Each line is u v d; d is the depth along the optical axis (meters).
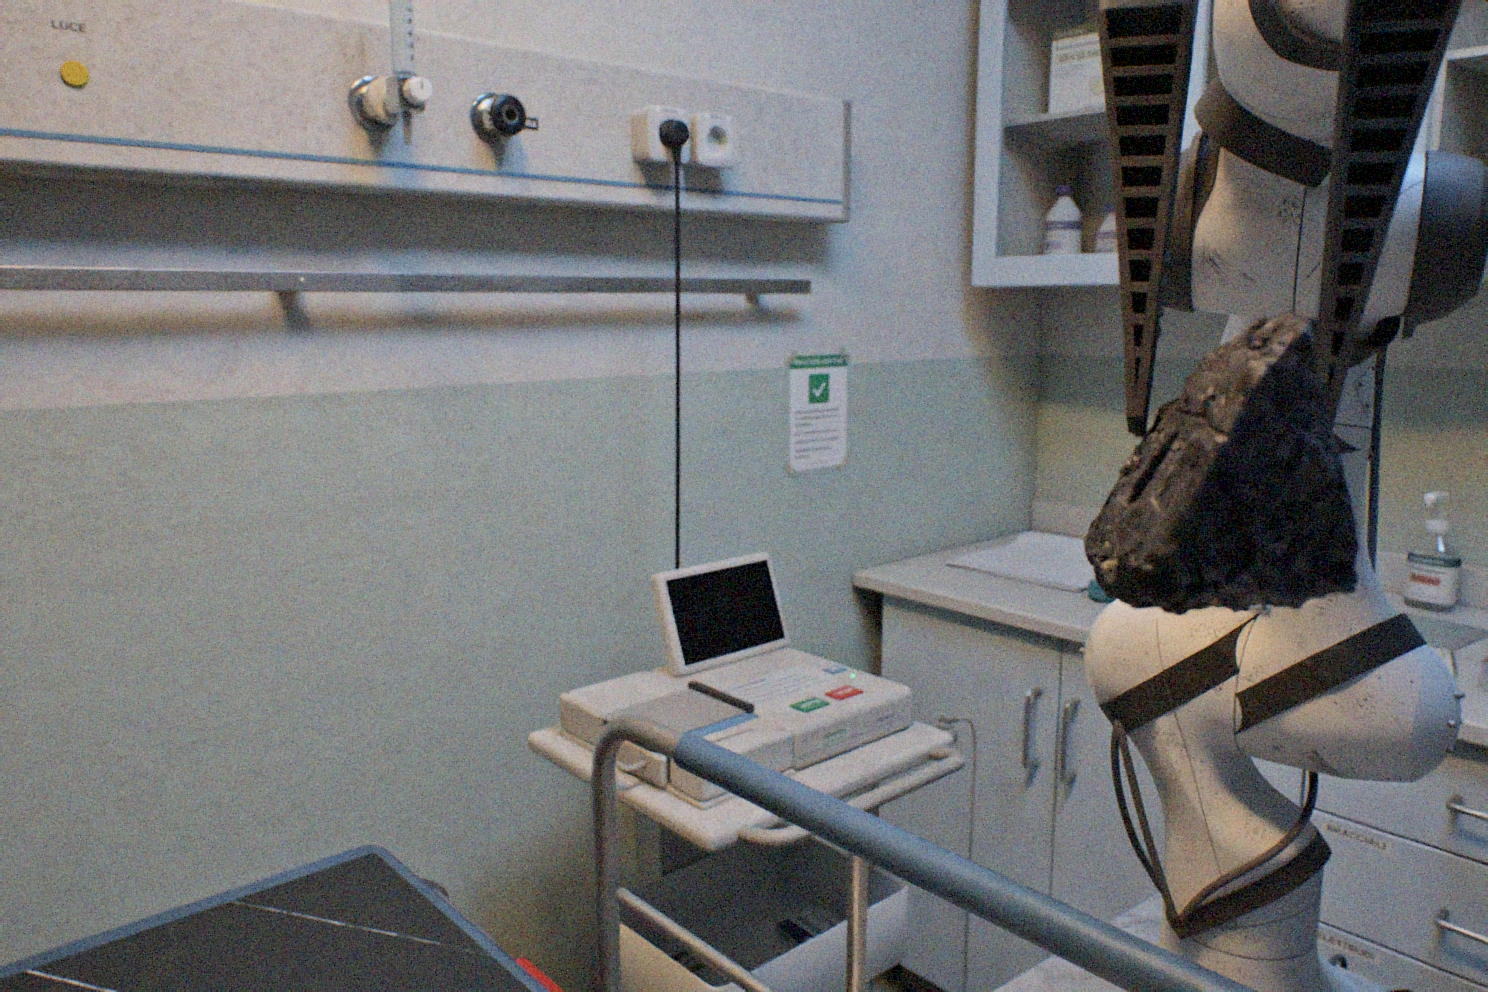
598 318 1.696
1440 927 1.419
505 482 1.623
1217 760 0.812
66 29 1.124
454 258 1.526
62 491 1.246
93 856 1.314
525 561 1.663
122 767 1.323
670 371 1.802
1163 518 0.227
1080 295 2.410
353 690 1.506
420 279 1.443
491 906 1.698
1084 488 2.456
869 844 0.727
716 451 1.889
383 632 1.525
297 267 1.387
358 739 1.520
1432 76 0.250
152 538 1.314
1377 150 0.260
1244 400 0.221
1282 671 0.761
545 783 1.737
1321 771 0.772
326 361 1.426
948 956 2.113
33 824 1.268
